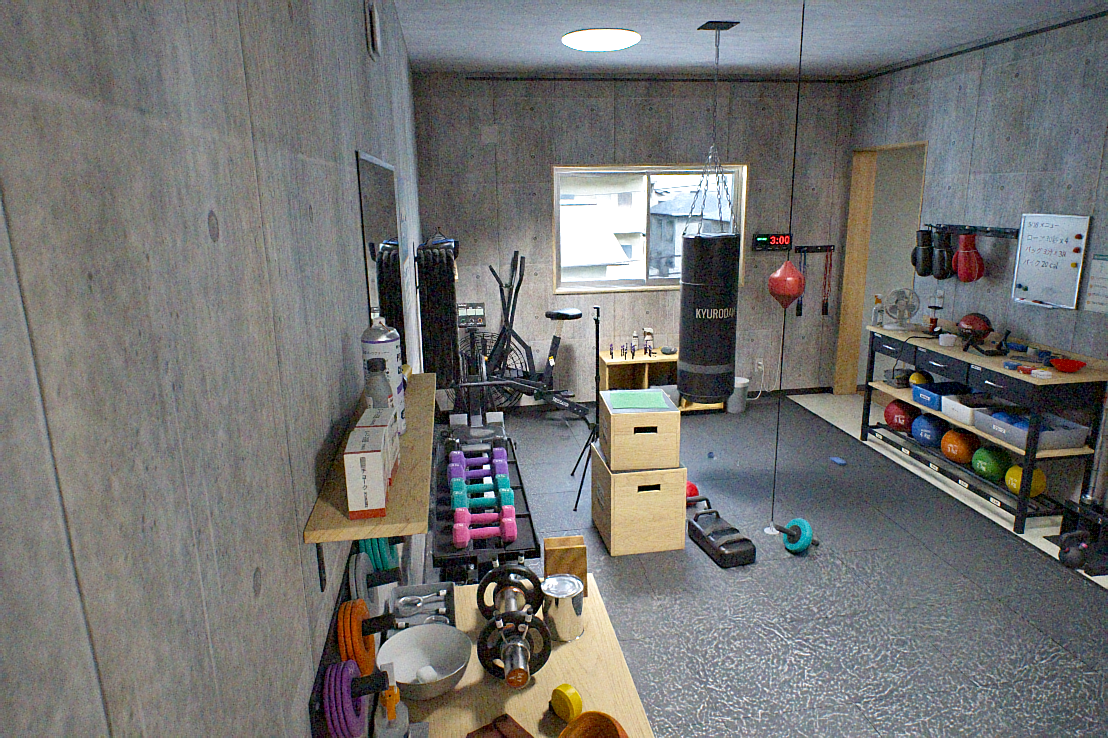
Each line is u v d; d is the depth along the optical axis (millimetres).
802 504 4122
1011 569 3392
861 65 5241
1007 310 4258
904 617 3030
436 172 5369
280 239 874
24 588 333
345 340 1350
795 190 5845
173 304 529
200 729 537
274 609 759
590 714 1241
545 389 5419
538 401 5927
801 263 6004
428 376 1661
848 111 5758
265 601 727
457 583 2324
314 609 955
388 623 1100
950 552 3558
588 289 5793
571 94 5389
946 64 4662
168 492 502
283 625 792
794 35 4161
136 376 461
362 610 1121
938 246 4585
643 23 3797
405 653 1555
